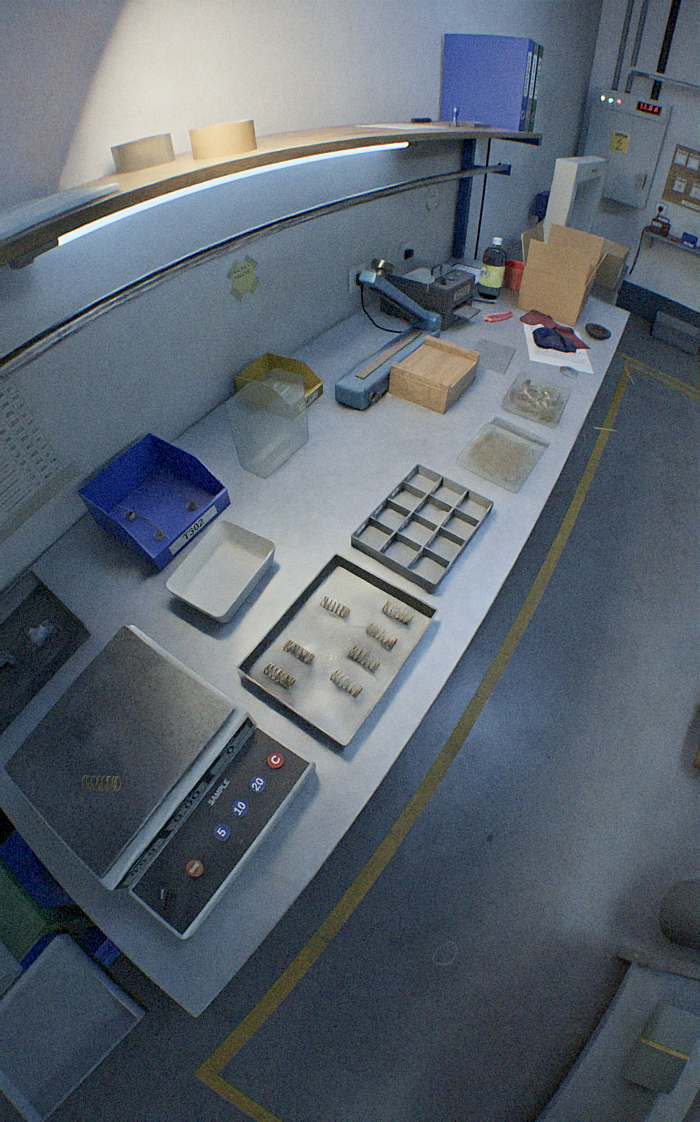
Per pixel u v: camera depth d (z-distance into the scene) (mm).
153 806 494
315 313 1223
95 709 564
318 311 1229
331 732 649
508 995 936
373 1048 880
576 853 1152
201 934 493
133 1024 489
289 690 687
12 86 344
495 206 1792
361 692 681
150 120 537
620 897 1053
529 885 1117
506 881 1132
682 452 2119
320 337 1274
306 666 708
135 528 879
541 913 1064
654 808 1191
